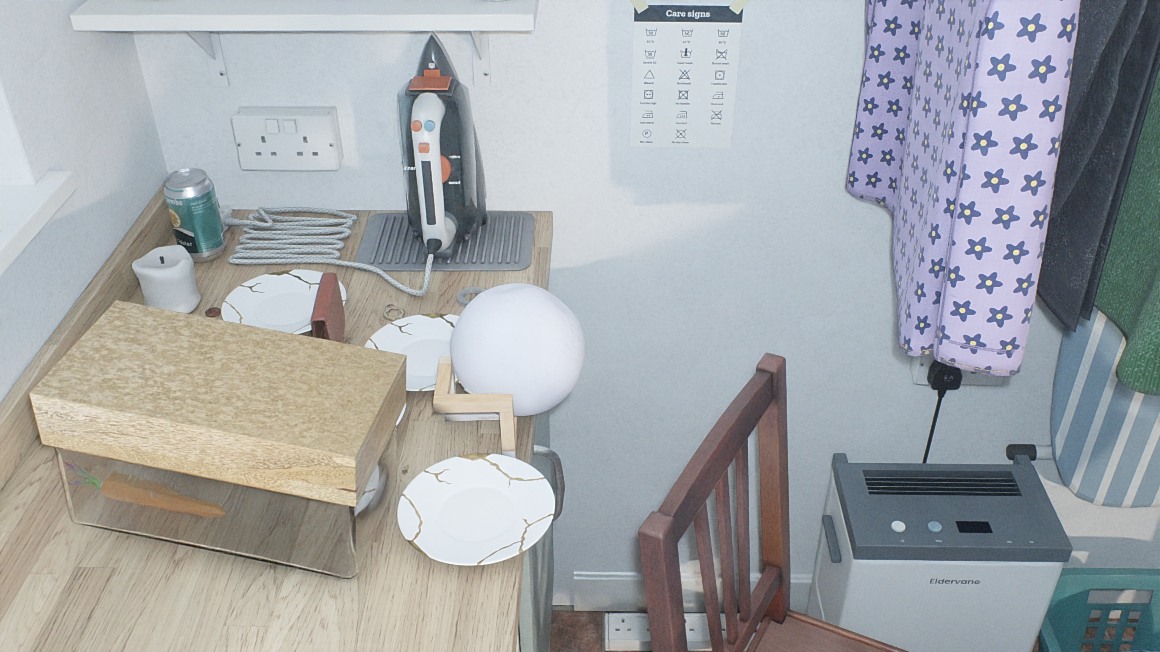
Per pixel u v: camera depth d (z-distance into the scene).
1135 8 0.975
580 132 1.562
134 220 1.504
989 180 0.966
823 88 1.513
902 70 1.320
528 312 1.132
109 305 1.387
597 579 2.086
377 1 1.306
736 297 1.719
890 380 1.807
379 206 1.641
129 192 1.487
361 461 0.951
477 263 1.506
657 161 1.585
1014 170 0.957
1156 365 1.120
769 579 1.484
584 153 1.581
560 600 2.146
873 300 1.716
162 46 1.504
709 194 1.614
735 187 1.607
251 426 0.944
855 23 1.459
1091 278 1.174
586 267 1.694
